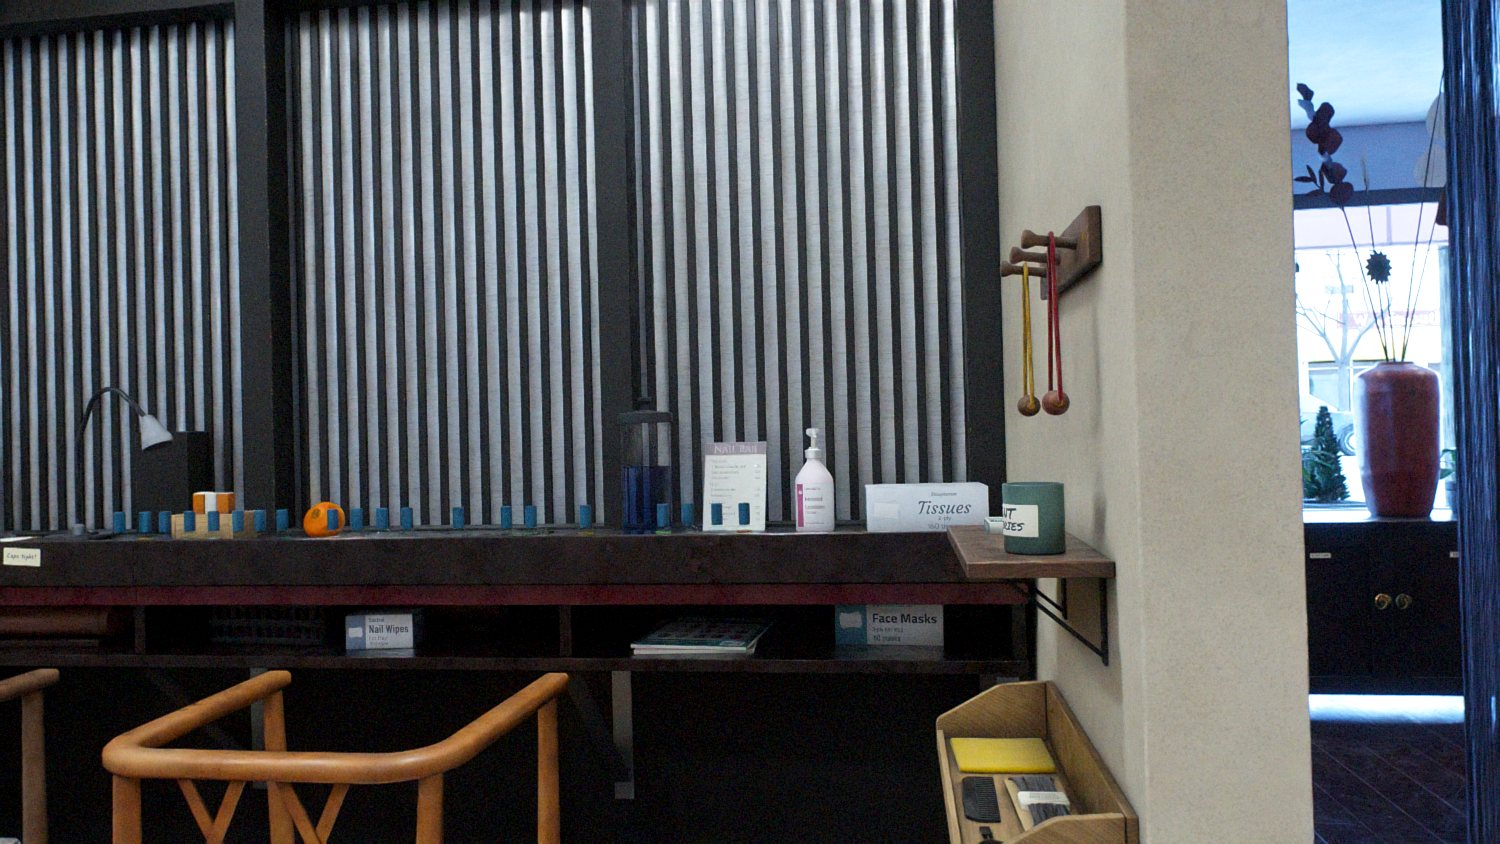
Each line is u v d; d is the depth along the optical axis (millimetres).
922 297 2116
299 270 2319
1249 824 924
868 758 2042
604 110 2142
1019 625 1654
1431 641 3792
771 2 2165
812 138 2165
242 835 2238
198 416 2367
